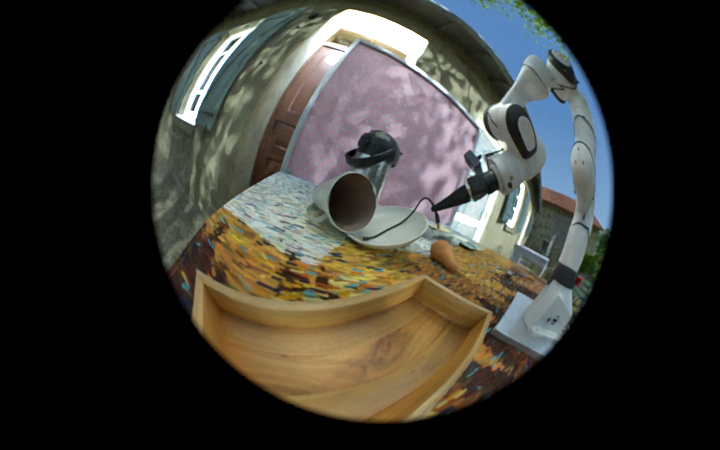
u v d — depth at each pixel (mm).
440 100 1005
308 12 351
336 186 457
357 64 724
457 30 727
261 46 359
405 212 481
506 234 2526
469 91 1236
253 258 131
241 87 471
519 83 168
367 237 362
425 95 948
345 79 729
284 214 311
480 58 1052
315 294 145
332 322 97
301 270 176
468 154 303
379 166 565
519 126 169
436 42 963
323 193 335
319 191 375
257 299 51
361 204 422
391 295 147
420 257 404
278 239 213
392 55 758
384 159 551
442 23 727
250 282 90
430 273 321
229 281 57
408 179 1029
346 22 776
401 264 327
